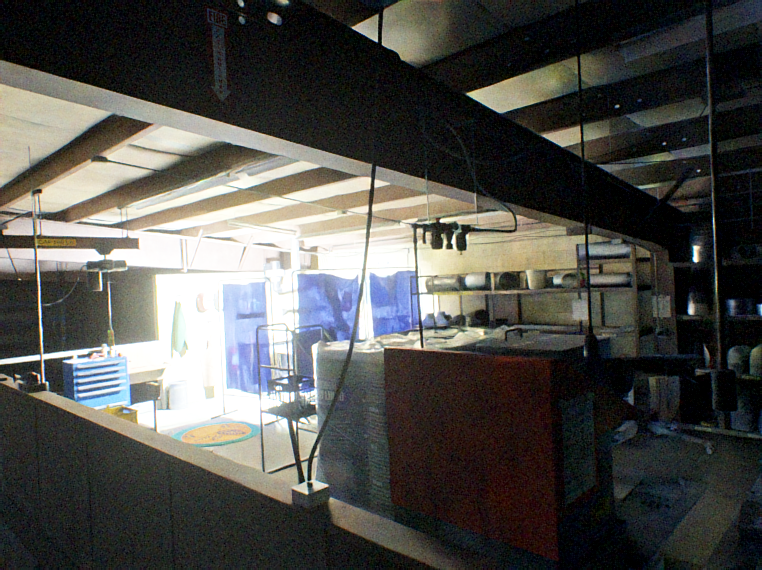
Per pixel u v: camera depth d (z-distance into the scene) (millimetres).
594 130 4137
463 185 3324
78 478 3607
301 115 2367
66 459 3774
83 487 3543
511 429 1507
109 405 6714
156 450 2712
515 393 1494
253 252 10690
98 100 1804
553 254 7752
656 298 6144
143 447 2823
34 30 1662
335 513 1850
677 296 6600
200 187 5486
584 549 1554
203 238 10642
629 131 4280
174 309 8545
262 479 2206
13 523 4902
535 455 1459
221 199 6907
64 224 8254
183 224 8996
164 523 2697
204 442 6398
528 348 1866
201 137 4516
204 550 2414
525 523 1489
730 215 6238
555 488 1425
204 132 2126
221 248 10179
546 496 1442
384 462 3726
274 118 2303
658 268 6144
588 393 1587
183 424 7335
